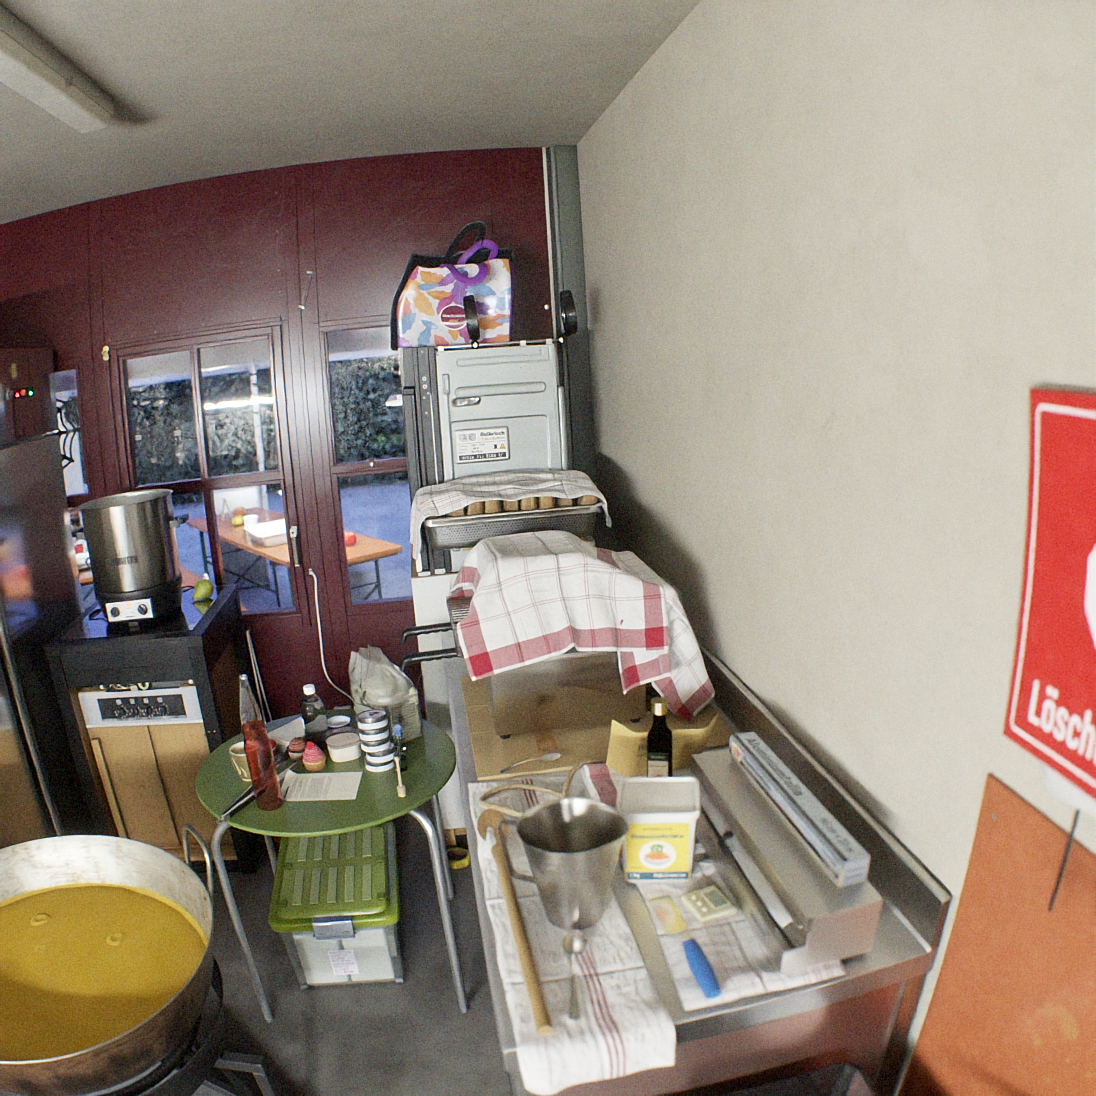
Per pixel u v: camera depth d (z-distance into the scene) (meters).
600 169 2.727
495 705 1.854
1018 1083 0.799
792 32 1.220
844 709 1.399
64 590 2.901
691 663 1.899
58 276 2.836
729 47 1.495
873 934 1.057
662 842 1.284
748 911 1.175
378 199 3.007
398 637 3.415
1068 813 0.796
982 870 0.957
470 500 2.355
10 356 2.459
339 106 2.254
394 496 10.921
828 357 1.340
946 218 0.936
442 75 2.079
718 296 1.812
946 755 1.073
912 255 1.035
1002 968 0.885
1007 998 0.863
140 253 2.886
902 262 1.064
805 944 1.037
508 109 2.491
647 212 2.257
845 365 1.285
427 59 1.929
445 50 1.873
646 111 2.122
